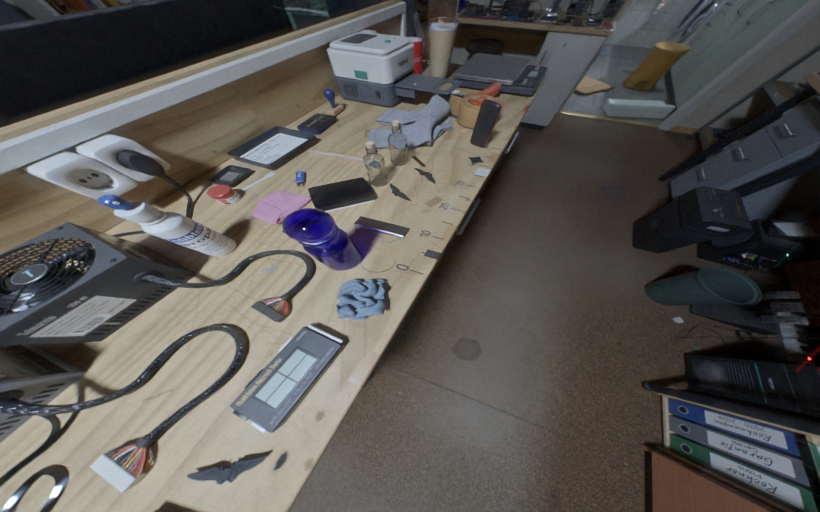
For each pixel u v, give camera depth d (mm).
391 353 998
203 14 456
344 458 804
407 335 1041
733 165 1203
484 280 1198
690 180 1417
